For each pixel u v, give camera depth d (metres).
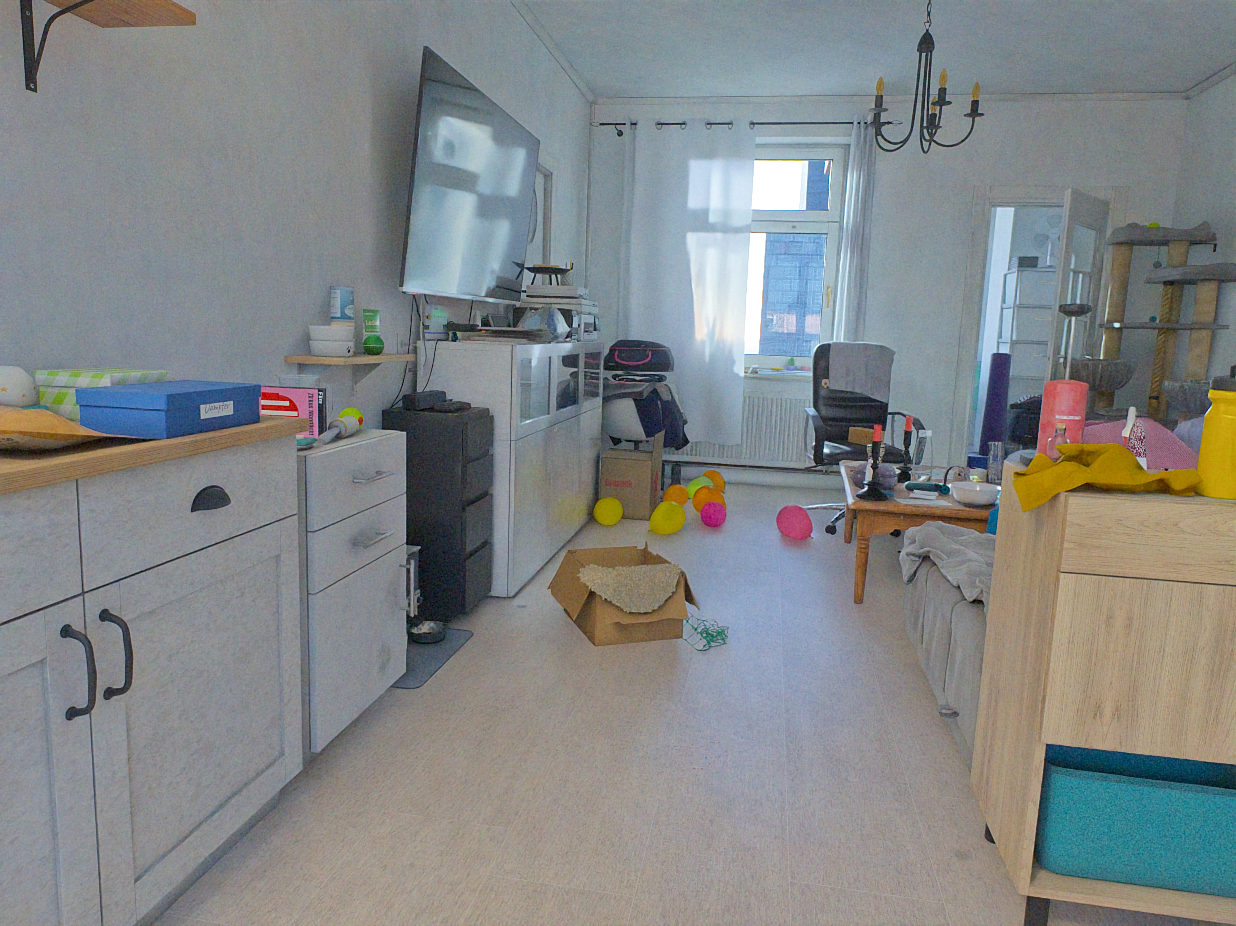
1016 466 1.791
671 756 2.271
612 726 2.430
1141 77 5.350
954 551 2.672
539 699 2.589
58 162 1.709
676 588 3.077
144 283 1.962
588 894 1.704
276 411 2.219
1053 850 1.619
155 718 1.473
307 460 1.974
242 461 1.660
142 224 1.945
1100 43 4.780
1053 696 1.514
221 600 1.635
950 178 5.971
